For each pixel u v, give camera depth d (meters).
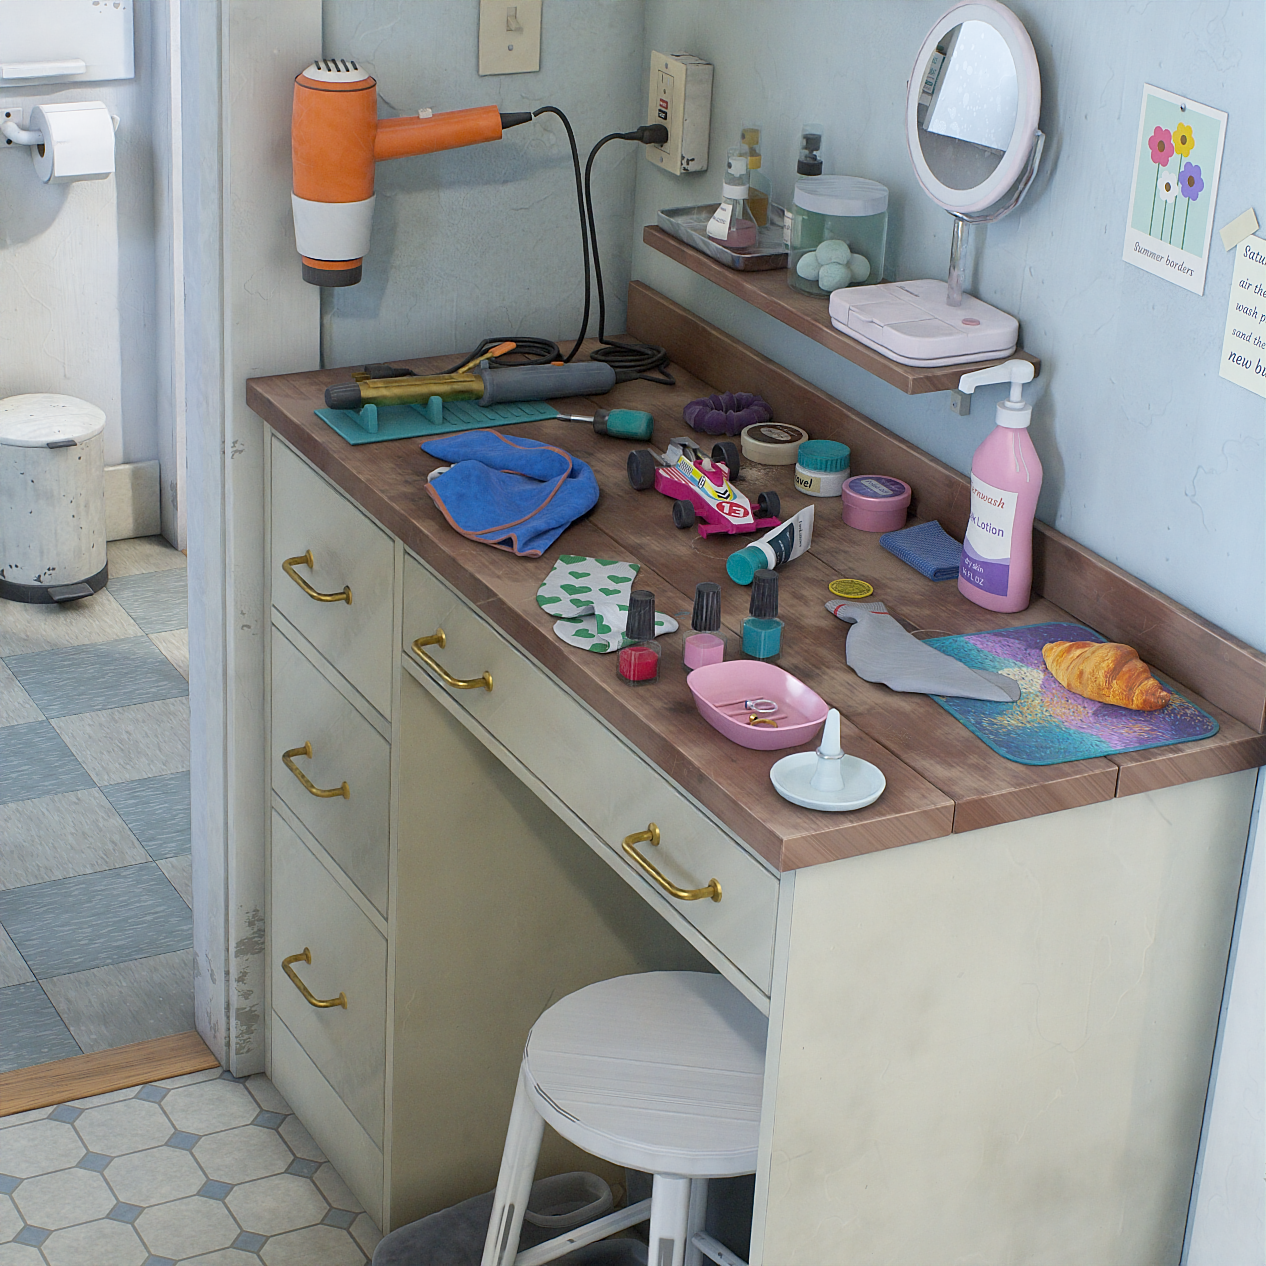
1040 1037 2.284
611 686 2.278
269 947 3.186
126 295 4.552
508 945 2.905
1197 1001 2.358
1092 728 2.246
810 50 2.719
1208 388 2.270
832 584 2.489
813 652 2.359
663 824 2.267
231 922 3.181
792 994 2.135
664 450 2.782
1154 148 2.281
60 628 4.369
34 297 4.479
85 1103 3.197
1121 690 2.267
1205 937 2.332
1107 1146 2.375
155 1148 3.124
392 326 2.998
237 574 3.002
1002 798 2.146
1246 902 2.295
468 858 2.838
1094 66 2.337
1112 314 2.366
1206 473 2.289
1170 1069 2.375
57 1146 3.118
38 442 4.335
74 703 4.131
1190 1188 2.448
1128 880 2.261
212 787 3.151
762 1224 2.220
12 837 3.754
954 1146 2.285
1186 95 2.239
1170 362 2.308
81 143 4.284
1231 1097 2.352
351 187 2.800
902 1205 2.283
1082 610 2.440
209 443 2.983
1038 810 2.169
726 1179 2.900
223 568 3.015
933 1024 2.219
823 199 2.552
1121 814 2.228
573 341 3.076
